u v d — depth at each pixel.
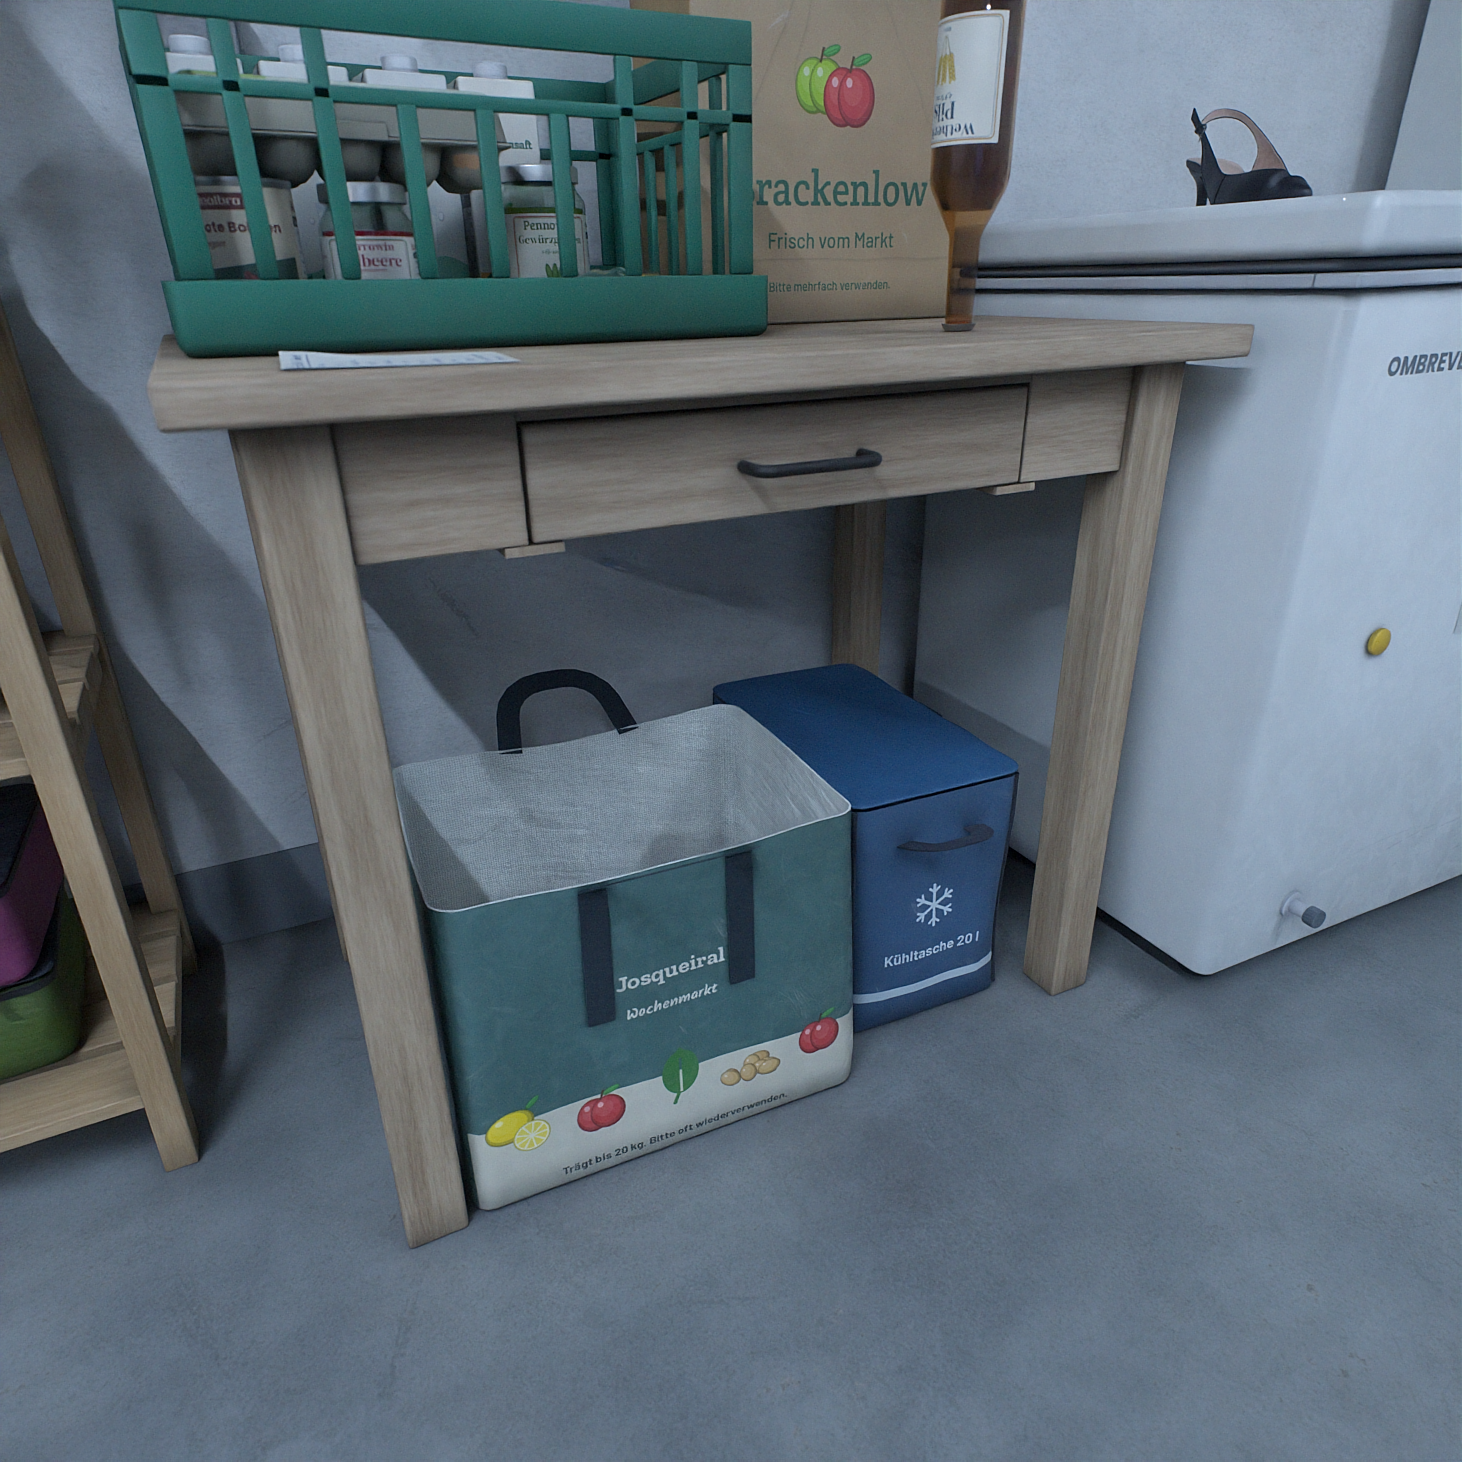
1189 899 1.182
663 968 0.935
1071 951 1.216
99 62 0.986
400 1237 0.942
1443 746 1.236
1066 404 0.920
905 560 1.630
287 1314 0.876
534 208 0.927
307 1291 0.895
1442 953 1.305
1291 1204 0.962
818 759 1.148
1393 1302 0.874
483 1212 0.965
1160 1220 0.947
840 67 1.034
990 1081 1.108
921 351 0.781
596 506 0.754
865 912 1.105
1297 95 1.638
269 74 0.880
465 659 1.362
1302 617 1.019
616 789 1.206
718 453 0.782
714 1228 0.944
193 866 1.303
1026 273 1.239
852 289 1.128
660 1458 0.765
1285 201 0.930
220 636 1.216
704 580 1.480
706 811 1.269
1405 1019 1.193
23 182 0.993
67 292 1.037
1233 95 1.583
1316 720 1.097
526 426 0.711
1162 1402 0.799
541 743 1.459
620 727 1.177
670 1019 0.961
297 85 0.704
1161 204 1.598
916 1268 0.904
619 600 1.431
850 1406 0.797
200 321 0.715
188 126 0.738
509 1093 0.913
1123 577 1.021
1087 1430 0.780
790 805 1.121
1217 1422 0.785
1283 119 1.643
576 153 1.089
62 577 1.081
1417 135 1.668
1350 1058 1.136
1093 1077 1.112
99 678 1.098
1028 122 1.443
